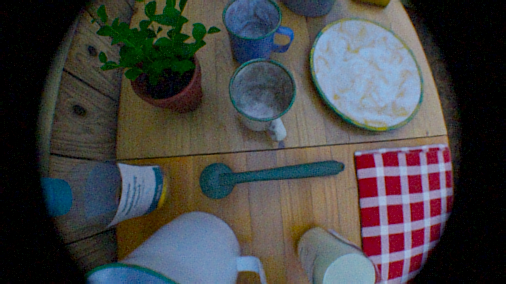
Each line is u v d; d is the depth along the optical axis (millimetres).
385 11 376
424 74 348
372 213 295
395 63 343
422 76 347
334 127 327
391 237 287
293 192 308
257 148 321
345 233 295
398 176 305
